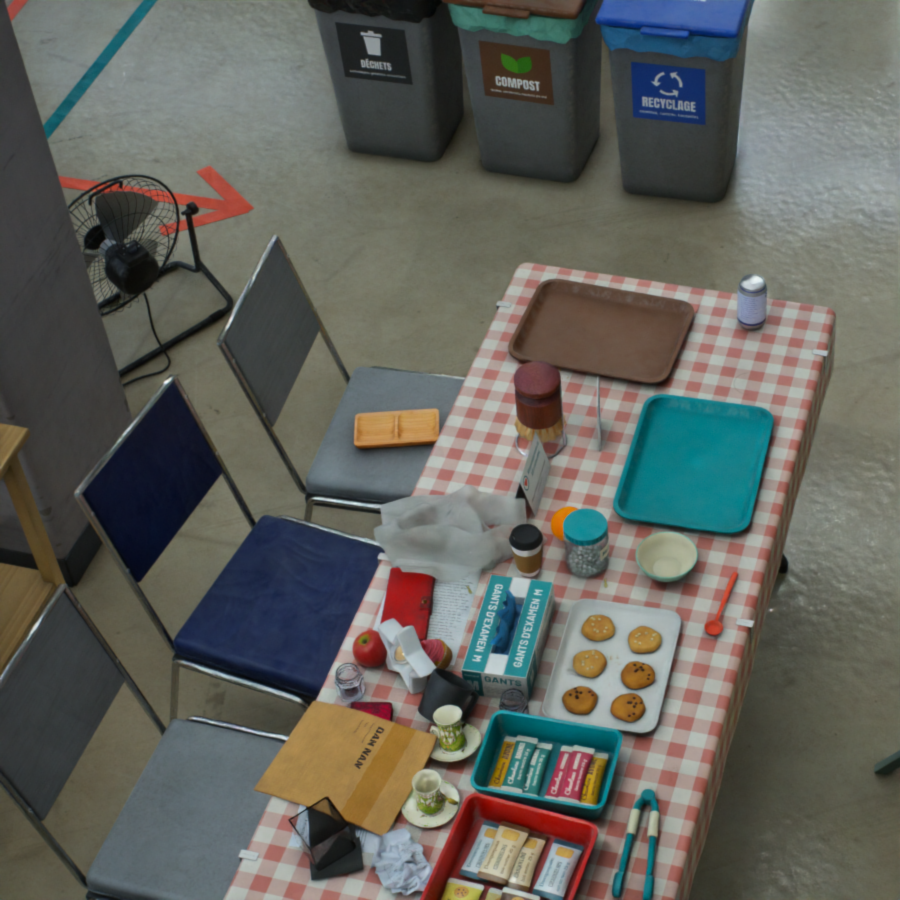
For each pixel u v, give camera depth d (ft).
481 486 12.715
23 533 15.067
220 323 17.665
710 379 13.392
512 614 11.557
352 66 18.598
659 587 12.046
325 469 14.165
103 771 14.125
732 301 13.976
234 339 13.407
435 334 17.474
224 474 13.592
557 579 12.117
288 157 19.461
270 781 11.077
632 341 13.682
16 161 13.463
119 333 17.604
